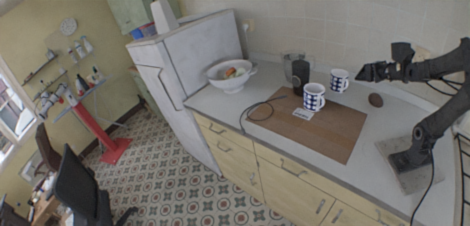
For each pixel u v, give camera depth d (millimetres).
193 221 1398
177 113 1153
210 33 875
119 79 2346
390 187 419
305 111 683
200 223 1377
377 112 615
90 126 1812
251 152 831
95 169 2098
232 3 899
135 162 2001
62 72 1512
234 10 934
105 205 1128
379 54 599
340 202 603
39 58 1232
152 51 759
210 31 868
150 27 892
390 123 565
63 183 698
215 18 845
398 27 455
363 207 523
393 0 392
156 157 1978
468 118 354
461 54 165
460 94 201
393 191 409
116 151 2221
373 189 431
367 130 568
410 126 534
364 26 561
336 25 647
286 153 585
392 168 442
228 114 766
